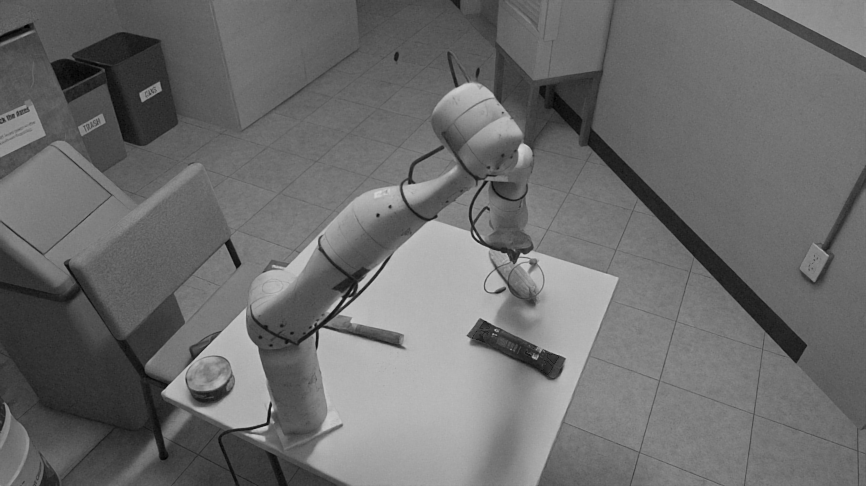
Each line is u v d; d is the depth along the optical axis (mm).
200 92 3331
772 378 2168
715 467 1916
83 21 3101
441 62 4041
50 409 2061
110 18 3228
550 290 1437
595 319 1370
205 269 2568
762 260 2271
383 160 3181
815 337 2111
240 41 3161
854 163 1838
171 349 1636
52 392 1962
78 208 1668
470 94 790
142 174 3077
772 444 1976
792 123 2020
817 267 2007
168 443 1969
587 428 2016
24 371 1920
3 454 1577
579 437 1992
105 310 1482
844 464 1925
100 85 2906
